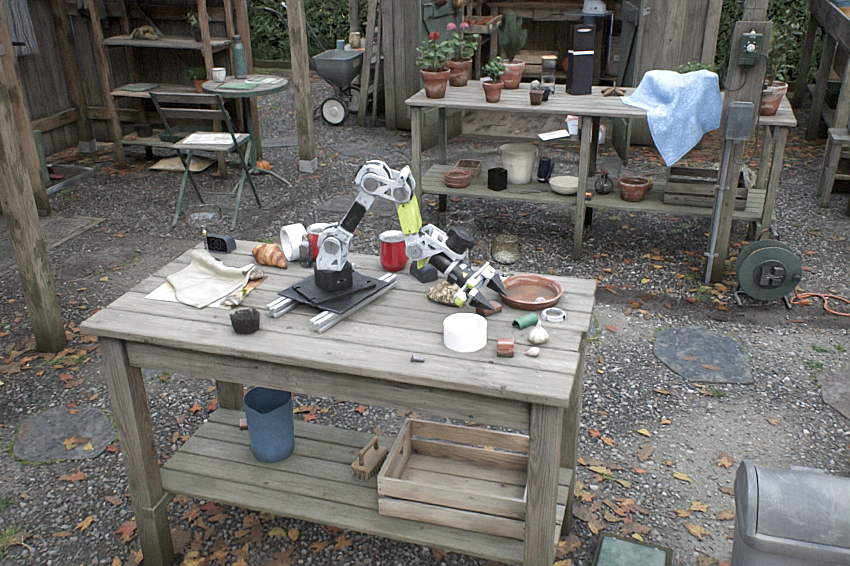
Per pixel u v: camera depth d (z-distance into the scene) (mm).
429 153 6201
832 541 1881
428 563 2379
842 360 3396
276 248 2308
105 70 5581
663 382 3245
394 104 6728
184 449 2462
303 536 2481
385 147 6389
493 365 1802
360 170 1920
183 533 2494
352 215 1963
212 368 2000
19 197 3215
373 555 2412
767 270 3724
